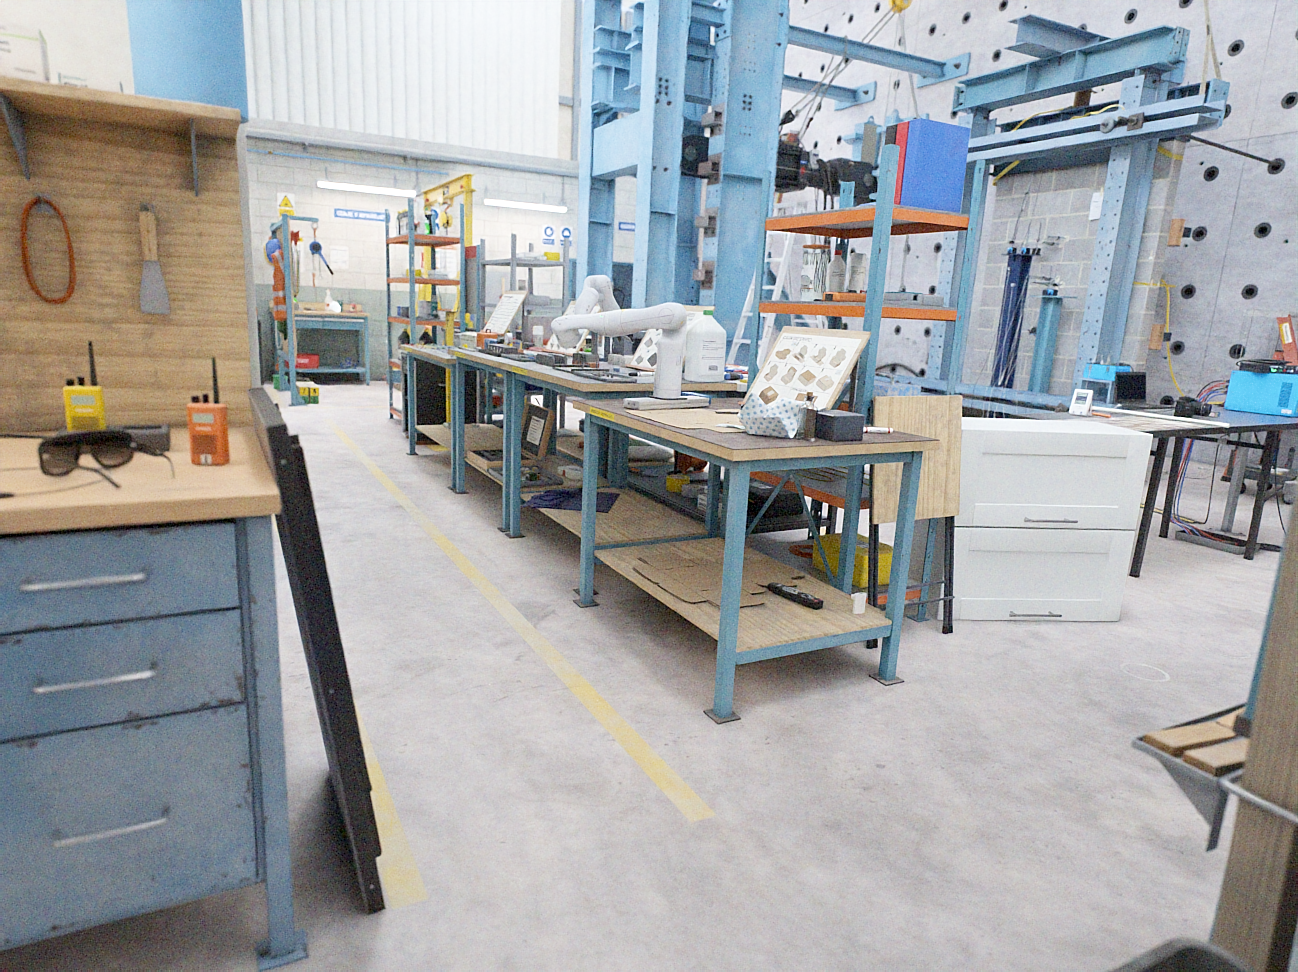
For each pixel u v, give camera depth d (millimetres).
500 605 3171
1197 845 1900
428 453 6165
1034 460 3128
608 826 1862
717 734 2286
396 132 15159
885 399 2828
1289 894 1068
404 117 15199
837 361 2733
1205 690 2721
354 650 2713
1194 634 3218
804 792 2030
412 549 3819
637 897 1643
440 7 15050
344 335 10770
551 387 3512
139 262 1676
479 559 3719
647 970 1465
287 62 14155
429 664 2636
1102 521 3206
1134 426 3639
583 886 1667
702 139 9108
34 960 1430
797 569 3332
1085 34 6763
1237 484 4800
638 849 1788
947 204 2896
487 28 15498
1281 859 1050
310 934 1512
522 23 15802
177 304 1722
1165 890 1742
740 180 8740
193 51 1474
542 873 1699
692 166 9123
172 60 1466
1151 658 2963
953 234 7673
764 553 3531
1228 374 7190
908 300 2913
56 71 1584
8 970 1408
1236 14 6977
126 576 1165
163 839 1302
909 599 3460
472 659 2687
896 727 2374
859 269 3302
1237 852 1097
